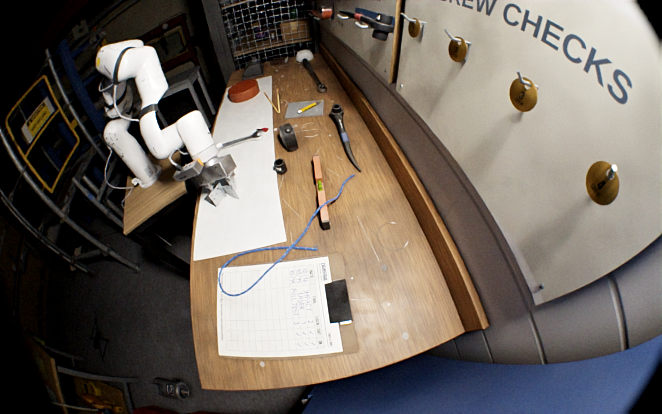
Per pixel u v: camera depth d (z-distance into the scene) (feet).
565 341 0.479
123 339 3.106
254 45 4.183
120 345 2.968
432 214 1.547
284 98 3.014
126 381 2.125
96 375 1.318
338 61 3.191
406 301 1.445
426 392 0.968
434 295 1.455
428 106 1.230
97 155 8.119
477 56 0.707
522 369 0.621
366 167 2.164
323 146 2.352
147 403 2.208
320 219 1.844
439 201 1.519
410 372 1.575
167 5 5.556
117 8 3.593
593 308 0.371
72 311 2.899
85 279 3.814
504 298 0.945
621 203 0.261
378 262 1.623
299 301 1.446
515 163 0.714
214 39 3.305
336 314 1.372
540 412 0.247
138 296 3.929
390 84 1.763
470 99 0.864
